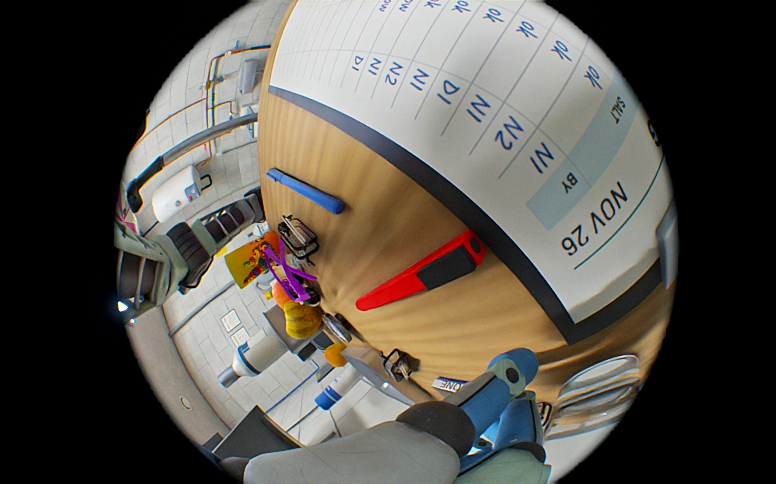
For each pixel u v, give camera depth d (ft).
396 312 0.458
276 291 1.135
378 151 0.238
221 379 0.707
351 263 0.477
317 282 0.825
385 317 0.519
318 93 0.236
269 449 0.441
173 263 0.321
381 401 1.336
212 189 4.852
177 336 2.096
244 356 0.942
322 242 0.538
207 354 2.798
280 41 0.182
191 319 2.948
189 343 2.423
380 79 0.168
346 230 0.412
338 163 0.317
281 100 0.330
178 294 2.879
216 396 2.073
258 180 7.190
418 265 0.268
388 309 0.478
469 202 0.197
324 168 0.352
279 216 0.767
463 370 0.412
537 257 0.166
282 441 0.703
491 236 0.198
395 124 0.197
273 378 3.885
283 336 1.190
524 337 0.236
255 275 0.916
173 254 0.342
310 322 1.032
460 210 0.209
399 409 1.070
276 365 4.205
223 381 0.709
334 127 0.275
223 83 1.870
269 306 5.136
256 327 4.510
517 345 0.253
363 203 0.328
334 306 0.846
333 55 0.170
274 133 0.437
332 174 0.344
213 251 0.795
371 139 0.233
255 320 4.610
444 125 0.164
